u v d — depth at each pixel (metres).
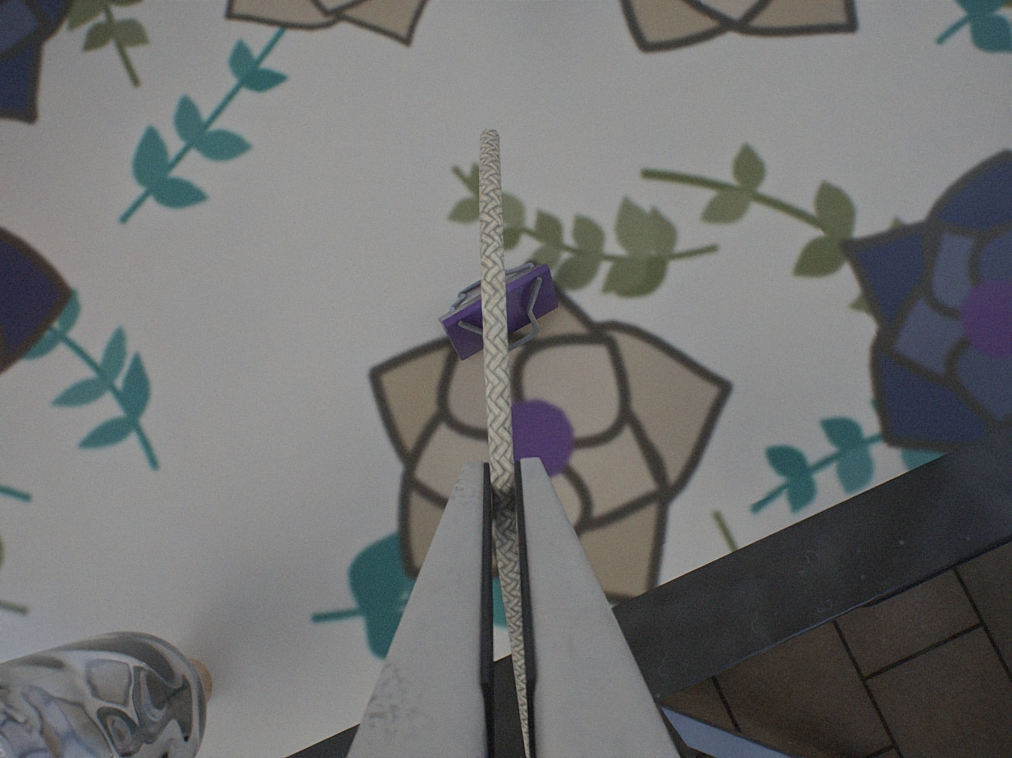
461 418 0.235
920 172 0.244
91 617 0.229
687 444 0.233
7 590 0.230
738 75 0.249
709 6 0.253
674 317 0.238
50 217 0.247
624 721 0.103
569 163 0.246
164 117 0.251
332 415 0.236
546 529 0.141
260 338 0.240
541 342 0.238
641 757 0.099
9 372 0.240
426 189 0.246
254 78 0.252
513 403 0.236
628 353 0.237
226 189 0.247
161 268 0.244
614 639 0.117
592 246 0.242
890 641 1.250
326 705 0.224
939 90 0.248
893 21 0.251
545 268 0.219
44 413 0.238
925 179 0.243
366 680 0.225
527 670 0.113
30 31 0.256
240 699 0.225
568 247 0.242
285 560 0.230
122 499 0.233
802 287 0.239
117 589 0.230
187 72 0.253
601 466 0.232
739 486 0.231
